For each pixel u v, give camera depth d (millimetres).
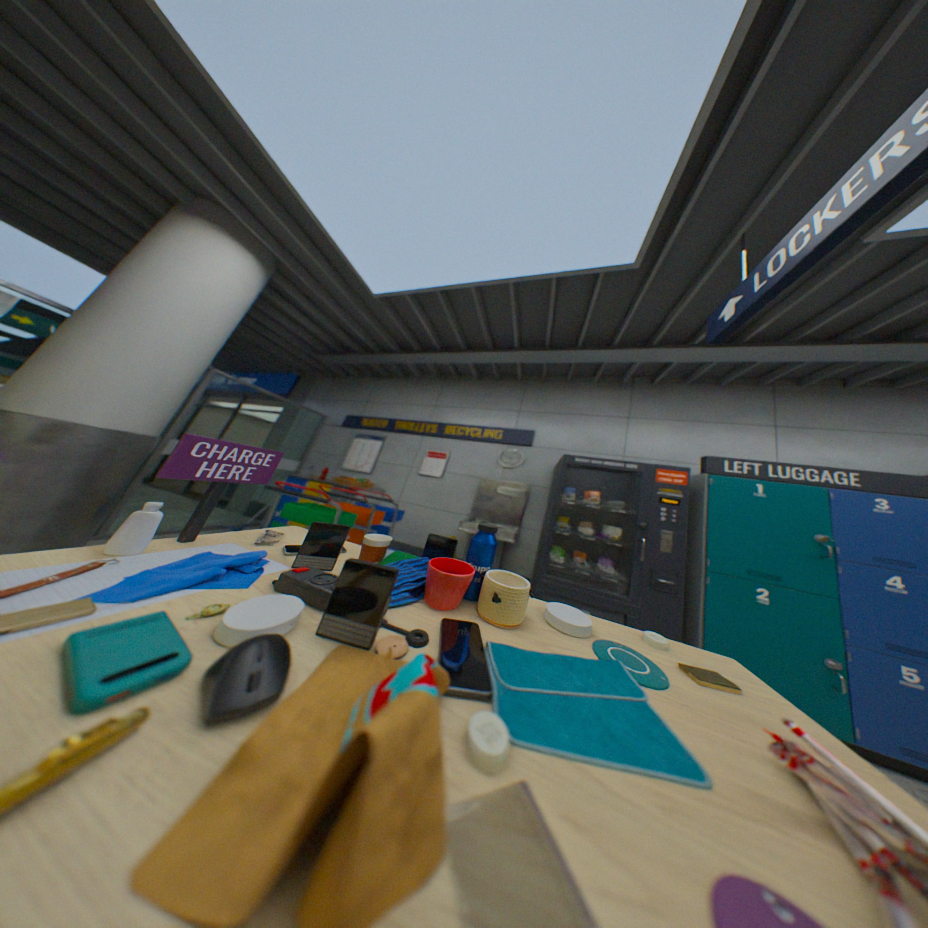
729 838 186
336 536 547
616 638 461
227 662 236
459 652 332
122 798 152
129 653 237
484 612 445
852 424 1972
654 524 1521
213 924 115
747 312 1042
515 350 2306
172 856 132
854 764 273
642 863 164
